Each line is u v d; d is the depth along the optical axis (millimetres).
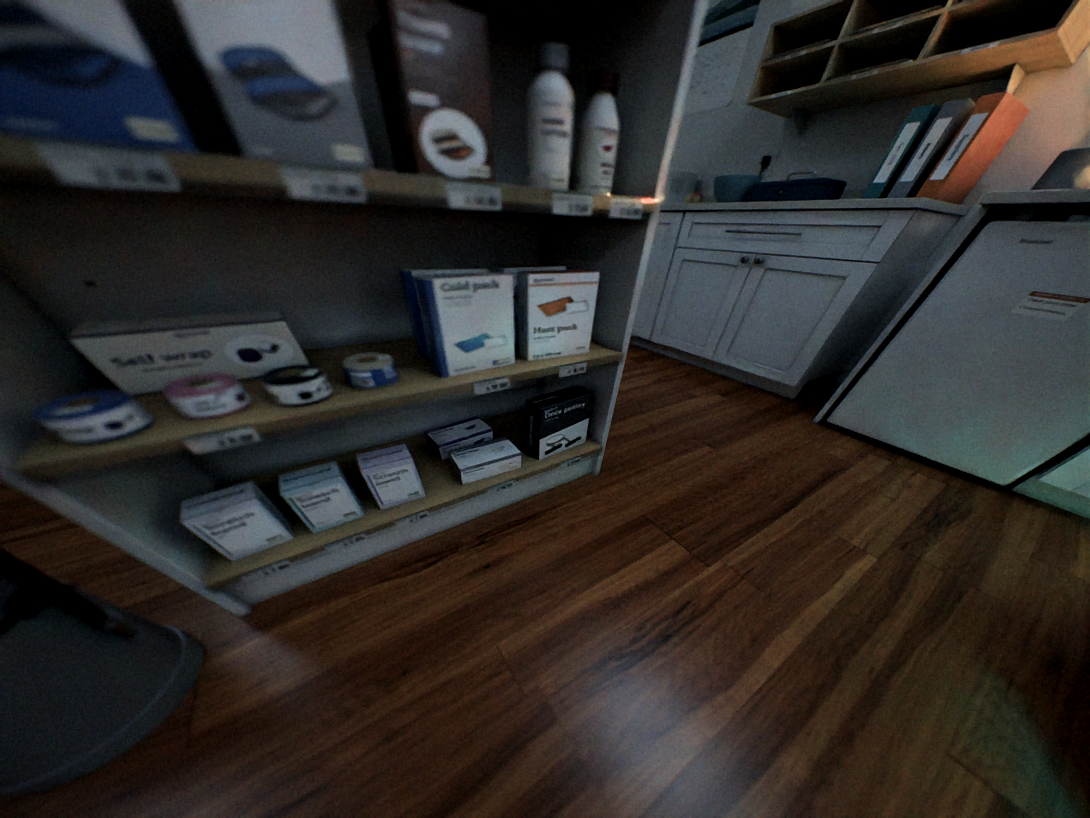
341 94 310
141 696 455
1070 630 644
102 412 357
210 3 249
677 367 1814
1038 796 448
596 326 739
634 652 584
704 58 1626
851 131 1335
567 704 517
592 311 634
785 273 1297
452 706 510
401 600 650
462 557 738
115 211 440
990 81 1061
